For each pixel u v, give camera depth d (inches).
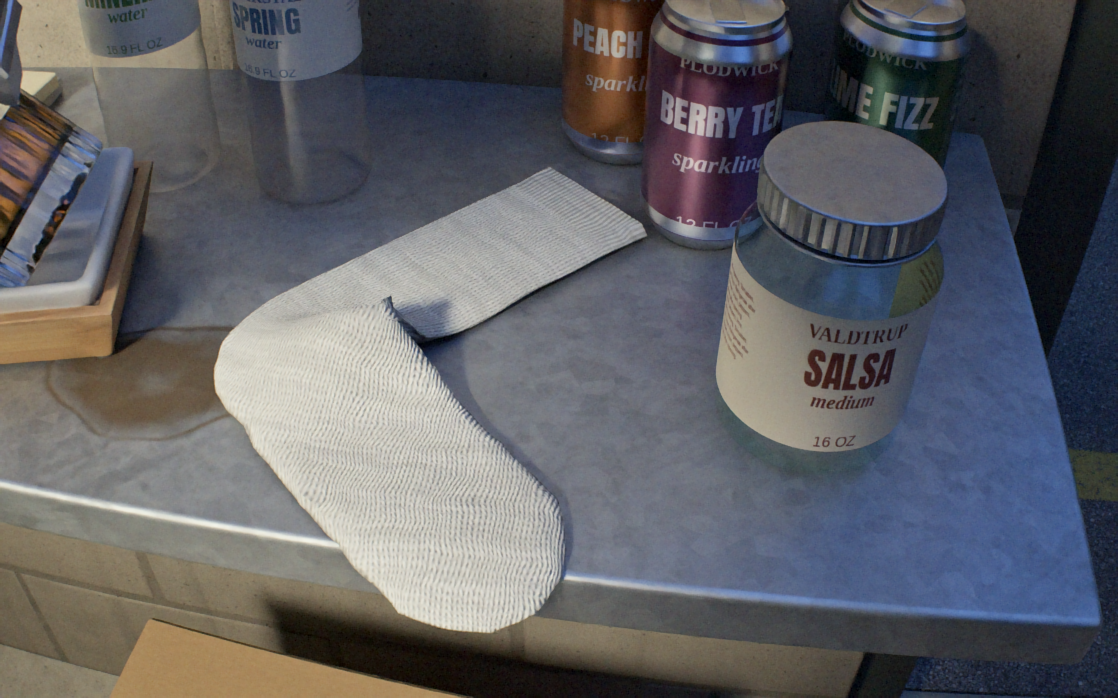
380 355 17.68
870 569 15.80
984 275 21.11
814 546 16.13
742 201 20.50
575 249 20.91
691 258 21.32
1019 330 19.87
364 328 17.59
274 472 17.10
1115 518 59.01
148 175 20.94
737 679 42.06
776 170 15.03
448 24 25.84
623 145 23.09
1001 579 15.59
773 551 16.07
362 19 26.04
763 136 19.73
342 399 17.54
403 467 16.80
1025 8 23.14
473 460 16.93
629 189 23.06
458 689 45.58
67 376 18.63
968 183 23.60
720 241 21.06
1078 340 70.77
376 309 17.64
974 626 15.21
